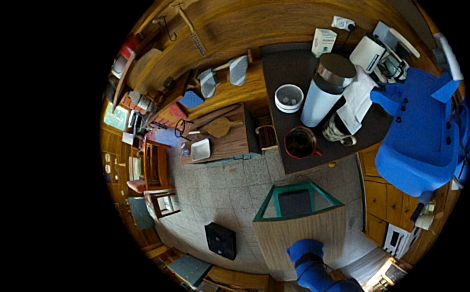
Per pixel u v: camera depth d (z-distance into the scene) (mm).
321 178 1150
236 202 1060
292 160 322
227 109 825
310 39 419
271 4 203
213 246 659
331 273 548
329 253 276
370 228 681
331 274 529
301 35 395
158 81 268
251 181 1142
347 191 1090
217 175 1146
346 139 339
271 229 336
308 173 1169
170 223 740
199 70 400
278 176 1162
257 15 245
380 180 689
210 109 797
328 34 312
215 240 706
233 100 799
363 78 118
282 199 870
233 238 836
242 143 748
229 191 1097
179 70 322
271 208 1053
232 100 795
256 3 187
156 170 774
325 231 326
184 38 186
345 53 478
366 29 293
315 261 175
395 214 395
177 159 1174
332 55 135
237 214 1012
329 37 329
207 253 677
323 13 255
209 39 270
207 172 1150
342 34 371
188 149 708
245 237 908
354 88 144
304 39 417
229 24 244
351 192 1083
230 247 692
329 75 129
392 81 398
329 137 308
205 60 371
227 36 300
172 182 1051
